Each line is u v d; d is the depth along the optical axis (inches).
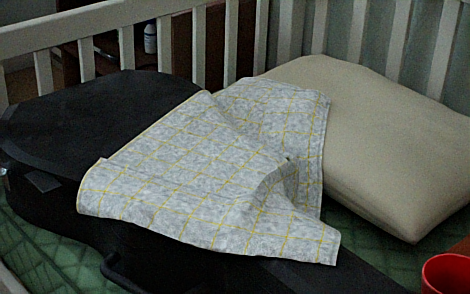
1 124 54.69
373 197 51.89
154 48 91.84
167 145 52.21
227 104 61.74
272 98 60.31
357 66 66.15
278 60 79.63
